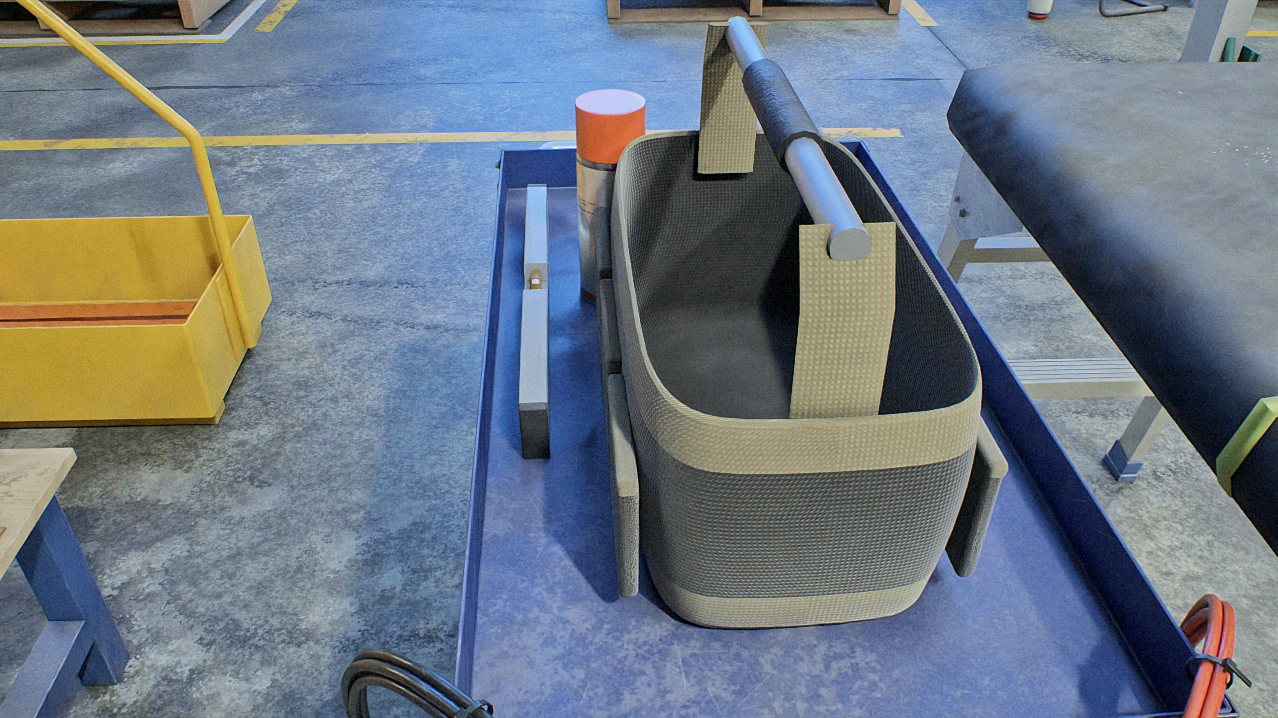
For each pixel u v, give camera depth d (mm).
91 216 2478
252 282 1940
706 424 533
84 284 2018
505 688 608
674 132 855
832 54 3533
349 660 1374
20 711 1142
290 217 2474
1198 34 2446
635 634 642
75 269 1997
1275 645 1398
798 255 927
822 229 495
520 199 1163
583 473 770
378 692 1331
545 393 770
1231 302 733
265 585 1485
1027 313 2122
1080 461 1726
